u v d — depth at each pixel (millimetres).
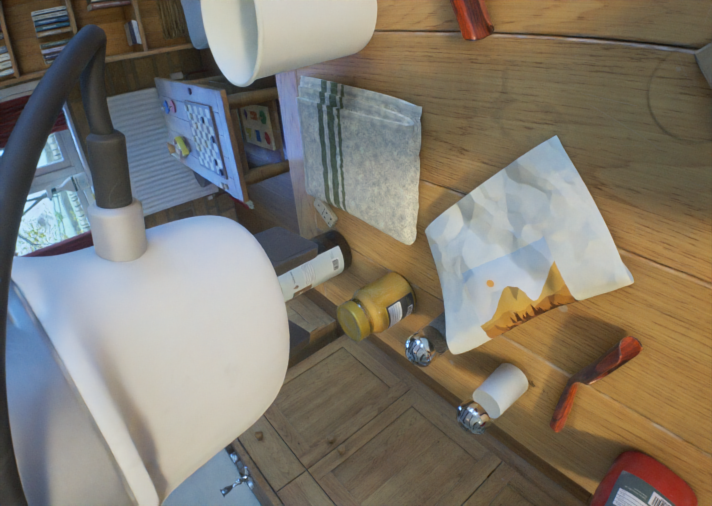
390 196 442
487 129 335
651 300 279
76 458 58
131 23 2098
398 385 1995
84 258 81
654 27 215
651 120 238
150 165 2595
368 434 1771
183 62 2583
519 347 401
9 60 1932
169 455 85
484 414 367
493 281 344
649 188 254
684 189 237
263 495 1650
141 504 66
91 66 66
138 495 66
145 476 66
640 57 228
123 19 2240
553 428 383
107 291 77
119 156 76
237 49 390
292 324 155
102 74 69
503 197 332
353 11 356
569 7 248
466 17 302
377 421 1826
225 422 99
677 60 213
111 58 2064
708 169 222
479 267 354
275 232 138
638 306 289
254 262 103
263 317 102
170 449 84
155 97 2465
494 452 1677
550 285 309
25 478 52
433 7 328
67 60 55
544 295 314
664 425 302
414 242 465
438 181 401
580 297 299
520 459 1637
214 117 1720
